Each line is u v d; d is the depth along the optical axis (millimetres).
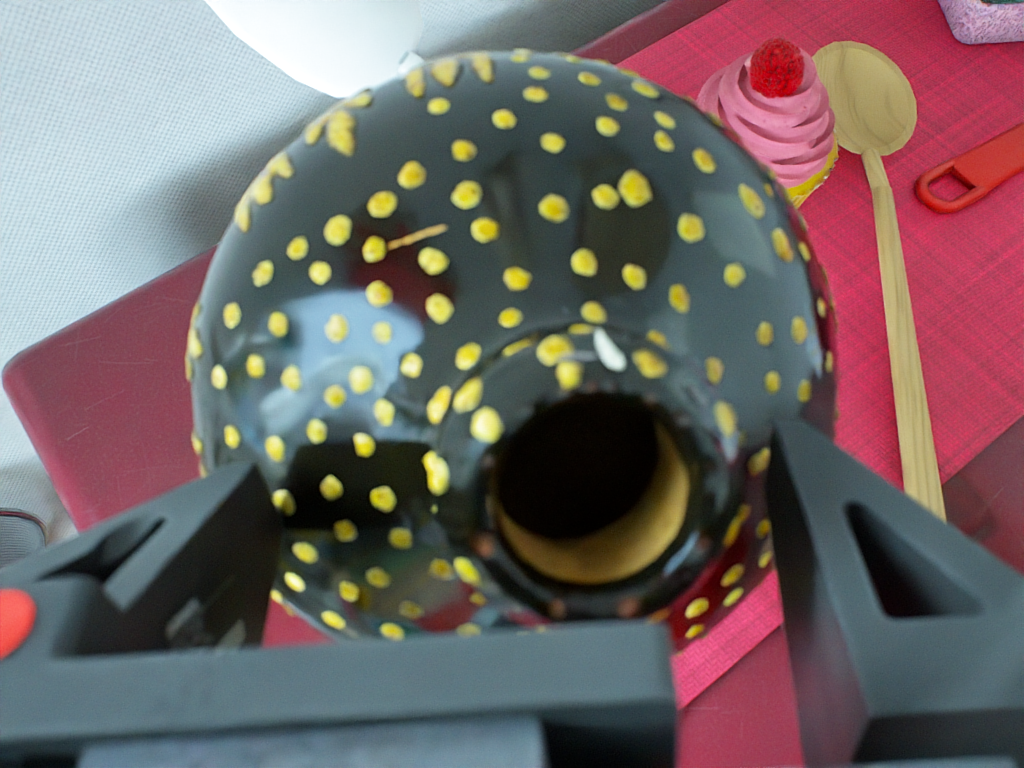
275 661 77
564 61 150
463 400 101
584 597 103
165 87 368
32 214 372
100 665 78
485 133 134
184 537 107
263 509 132
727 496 100
